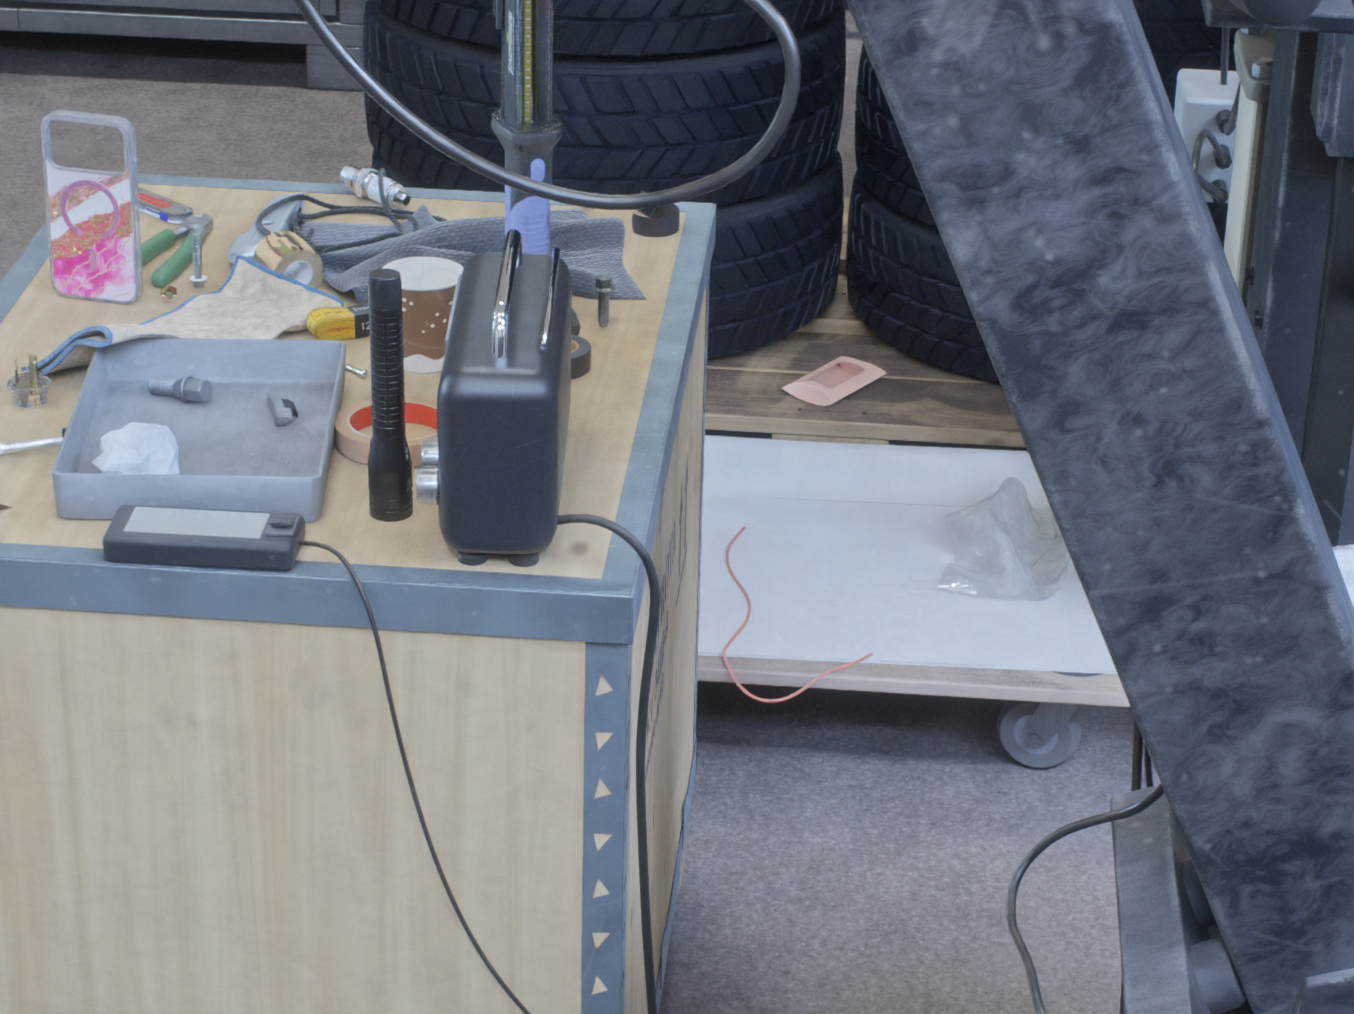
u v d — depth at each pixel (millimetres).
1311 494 1787
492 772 2360
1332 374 2159
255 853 2408
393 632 2315
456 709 2339
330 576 2298
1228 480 1670
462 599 2293
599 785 2357
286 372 2596
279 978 2456
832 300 4289
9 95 5415
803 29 4025
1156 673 1723
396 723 2329
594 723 2333
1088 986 3098
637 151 3912
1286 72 2135
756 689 3616
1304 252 2153
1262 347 2187
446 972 2441
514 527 2290
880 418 3945
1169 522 1683
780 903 3218
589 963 2425
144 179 3027
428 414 2531
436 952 2433
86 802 2401
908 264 4041
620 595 2283
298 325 2682
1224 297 1629
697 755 3480
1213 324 1633
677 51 3859
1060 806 3401
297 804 2386
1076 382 1653
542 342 2284
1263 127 2261
